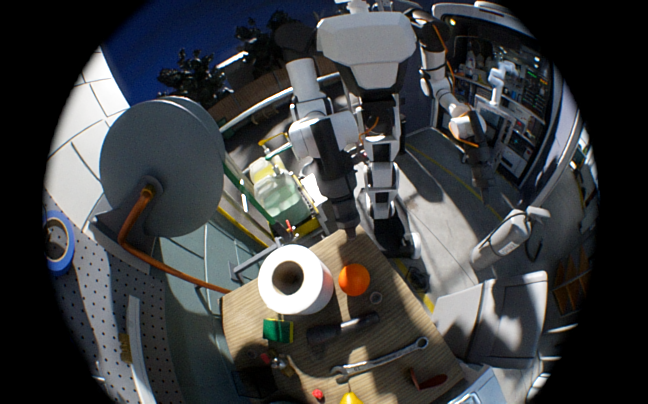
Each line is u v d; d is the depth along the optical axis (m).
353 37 0.228
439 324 0.642
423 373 0.189
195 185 0.261
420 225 1.232
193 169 0.239
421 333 0.251
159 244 0.319
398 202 1.232
